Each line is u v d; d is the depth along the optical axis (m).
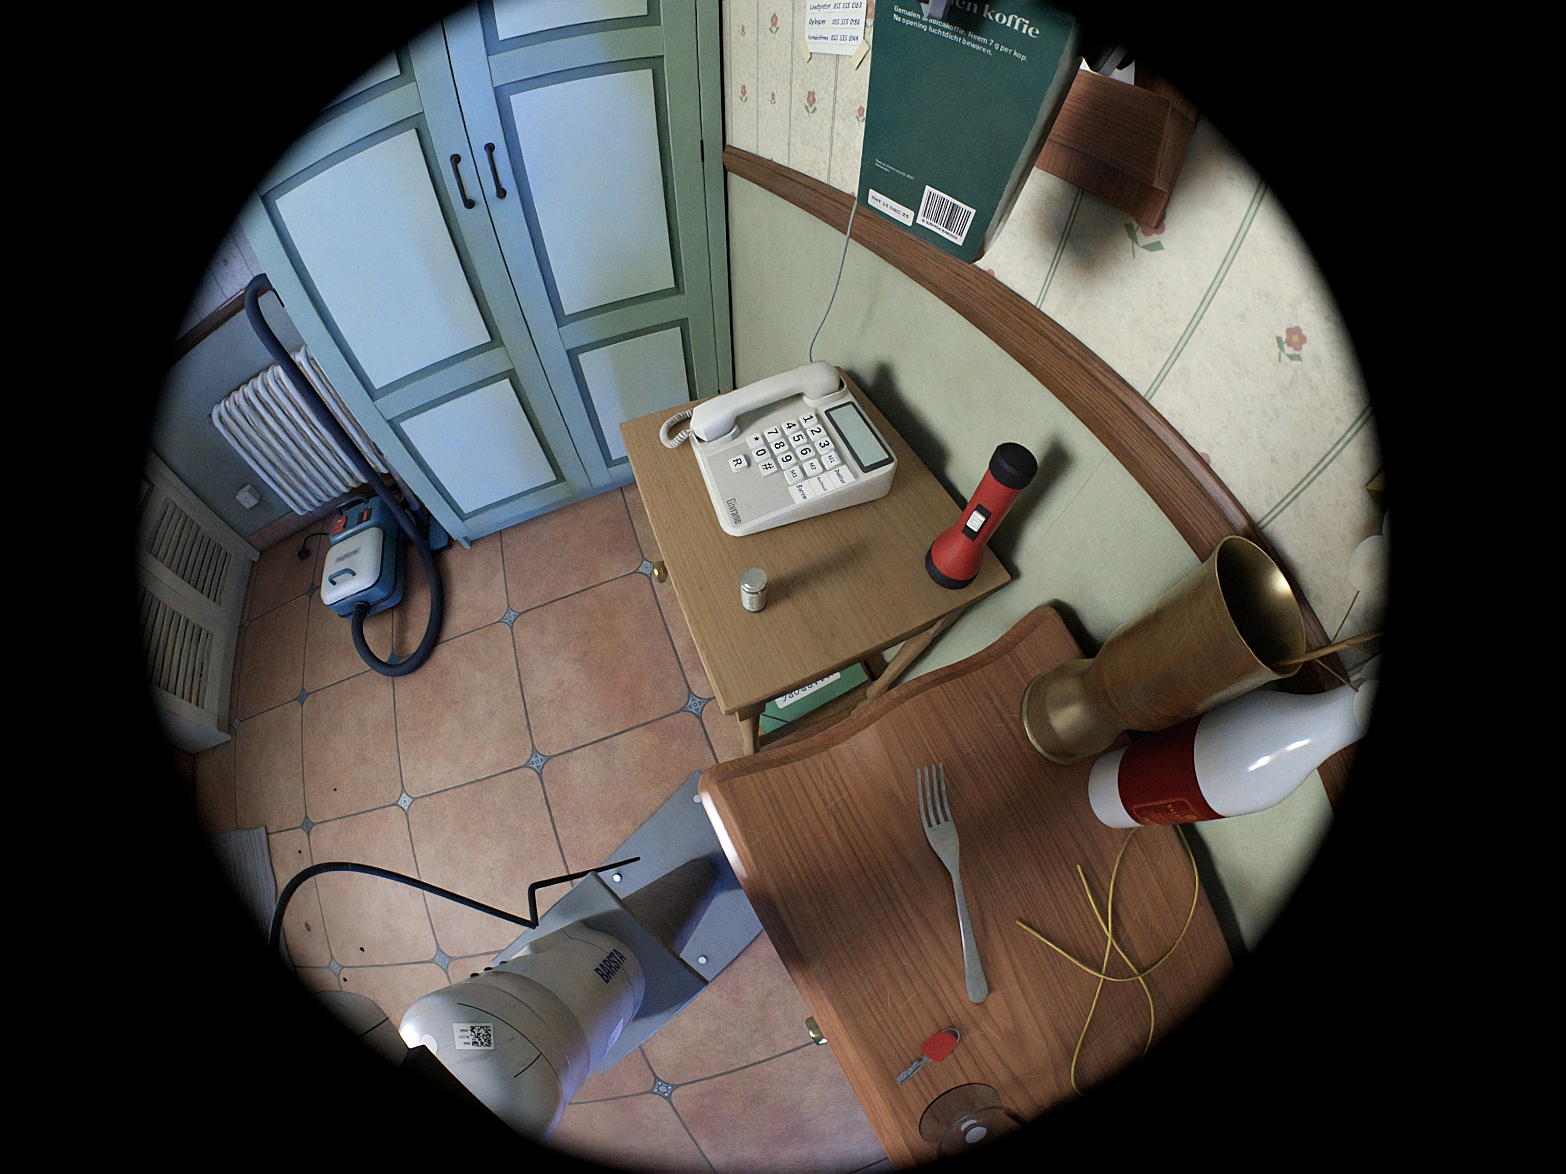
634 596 1.308
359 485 1.357
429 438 0.999
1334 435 0.139
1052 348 0.333
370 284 0.641
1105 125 0.167
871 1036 0.223
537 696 1.139
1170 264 0.208
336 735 1.016
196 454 0.902
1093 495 0.362
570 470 1.311
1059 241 0.285
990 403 0.449
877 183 0.200
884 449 0.498
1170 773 0.223
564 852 0.929
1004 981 0.238
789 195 0.614
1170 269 0.210
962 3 0.080
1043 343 0.339
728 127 0.699
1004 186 0.155
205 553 1.041
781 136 0.567
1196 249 0.183
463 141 0.524
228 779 0.851
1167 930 0.234
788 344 0.876
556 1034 0.140
